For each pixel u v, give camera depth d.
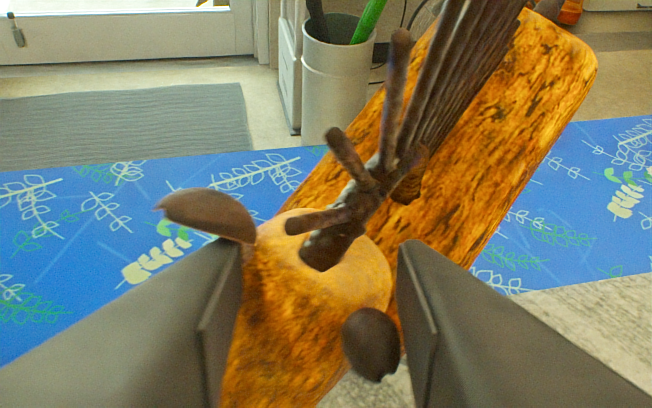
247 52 2.421
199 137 1.990
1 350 0.385
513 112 0.203
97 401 0.068
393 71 0.094
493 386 0.073
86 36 2.221
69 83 2.190
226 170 0.540
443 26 0.106
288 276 0.129
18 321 0.403
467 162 0.196
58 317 0.408
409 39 0.087
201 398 0.091
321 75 1.639
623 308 0.448
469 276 0.108
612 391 0.072
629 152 0.608
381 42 2.411
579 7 2.839
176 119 2.058
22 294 0.420
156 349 0.080
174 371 0.078
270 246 0.133
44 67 2.251
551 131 0.206
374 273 0.139
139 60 2.343
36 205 0.488
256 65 2.391
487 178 0.194
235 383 0.146
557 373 0.076
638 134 0.634
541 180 0.562
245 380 0.143
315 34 1.734
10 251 0.449
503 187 0.196
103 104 2.089
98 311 0.090
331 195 0.193
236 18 2.304
